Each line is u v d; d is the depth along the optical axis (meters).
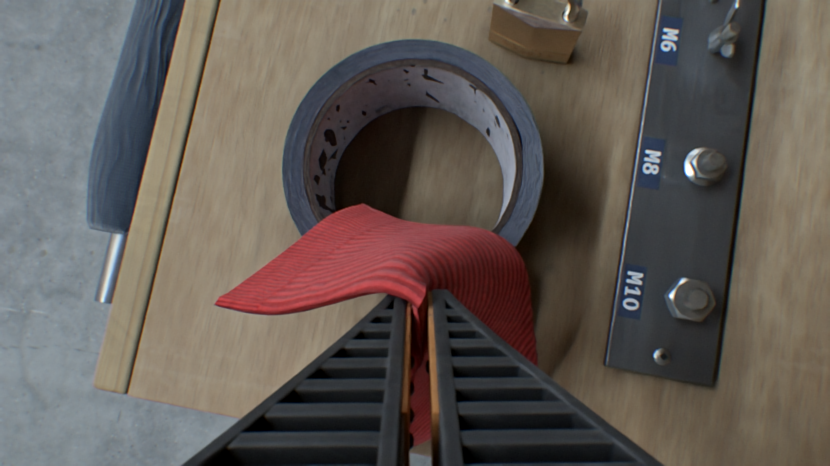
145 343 0.292
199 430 1.131
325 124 0.255
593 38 0.303
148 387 0.289
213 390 0.288
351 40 0.307
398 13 0.308
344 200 0.297
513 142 0.244
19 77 1.229
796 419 0.277
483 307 0.196
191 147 0.303
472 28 0.305
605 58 0.301
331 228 0.235
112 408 1.142
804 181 0.290
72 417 1.142
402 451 0.094
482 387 0.107
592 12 0.304
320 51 0.307
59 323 1.165
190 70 0.308
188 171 0.302
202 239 0.297
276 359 0.289
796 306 0.283
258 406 0.100
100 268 1.175
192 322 0.293
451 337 0.131
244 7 0.311
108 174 0.346
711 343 0.277
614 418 0.280
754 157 0.292
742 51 0.293
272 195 0.299
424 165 0.298
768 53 0.298
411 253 0.166
